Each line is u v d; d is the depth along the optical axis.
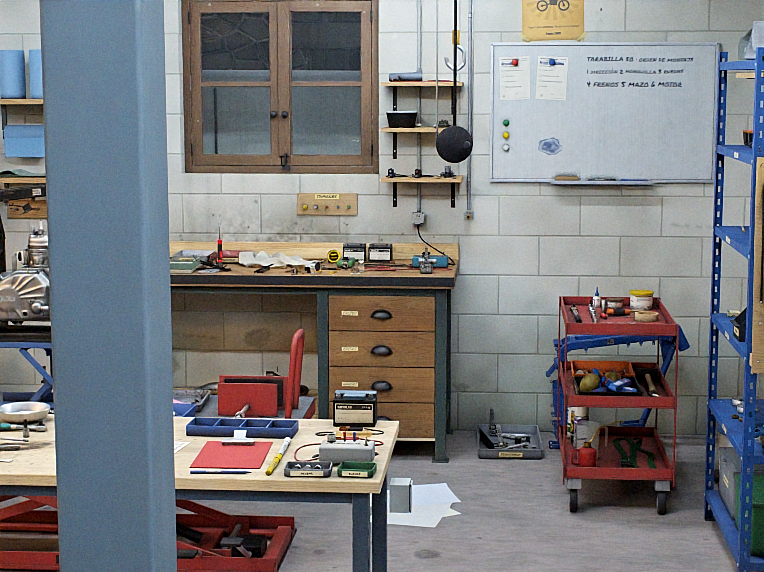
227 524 5.623
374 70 7.165
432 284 6.563
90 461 0.856
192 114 7.273
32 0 7.188
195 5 7.192
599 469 5.880
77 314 0.843
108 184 0.831
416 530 5.710
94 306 0.842
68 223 0.836
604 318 6.121
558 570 5.246
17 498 6.152
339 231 7.225
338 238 7.230
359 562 3.391
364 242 7.222
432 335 6.641
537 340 7.219
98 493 0.858
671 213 7.070
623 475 5.875
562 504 6.054
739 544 4.972
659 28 6.947
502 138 7.073
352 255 7.105
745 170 7.010
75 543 0.864
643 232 7.096
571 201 7.104
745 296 7.098
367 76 7.170
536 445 7.009
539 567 5.278
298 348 5.360
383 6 7.044
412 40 7.056
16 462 3.491
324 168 7.257
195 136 7.288
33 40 7.217
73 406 0.852
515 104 7.044
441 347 6.646
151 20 0.839
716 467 6.622
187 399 5.549
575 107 7.021
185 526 5.411
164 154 0.874
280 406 5.375
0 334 5.287
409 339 6.653
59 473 0.859
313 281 6.608
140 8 0.816
